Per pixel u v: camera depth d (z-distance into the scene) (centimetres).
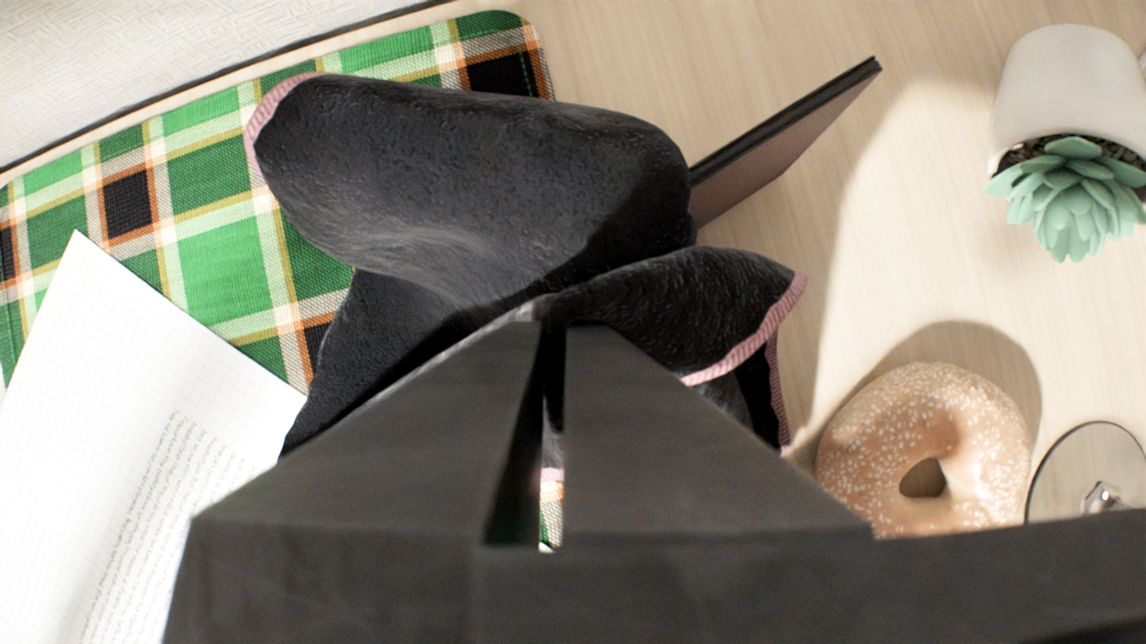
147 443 25.2
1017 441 22.3
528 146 15.2
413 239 18.8
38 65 21.5
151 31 22.7
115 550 25.1
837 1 25.5
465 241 17.2
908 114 25.4
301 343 25.2
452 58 25.4
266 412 25.1
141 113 26.0
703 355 14.7
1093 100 18.9
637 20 25.7
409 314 24.7
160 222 25.4
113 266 25.4
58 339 25.4
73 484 25.2
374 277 24.4
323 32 27.6
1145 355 24.9
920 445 22.6
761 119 25.5
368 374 24.6
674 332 14.1
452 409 6.8
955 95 25.4
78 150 25.6
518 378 8.2
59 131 27.1
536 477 10.5
